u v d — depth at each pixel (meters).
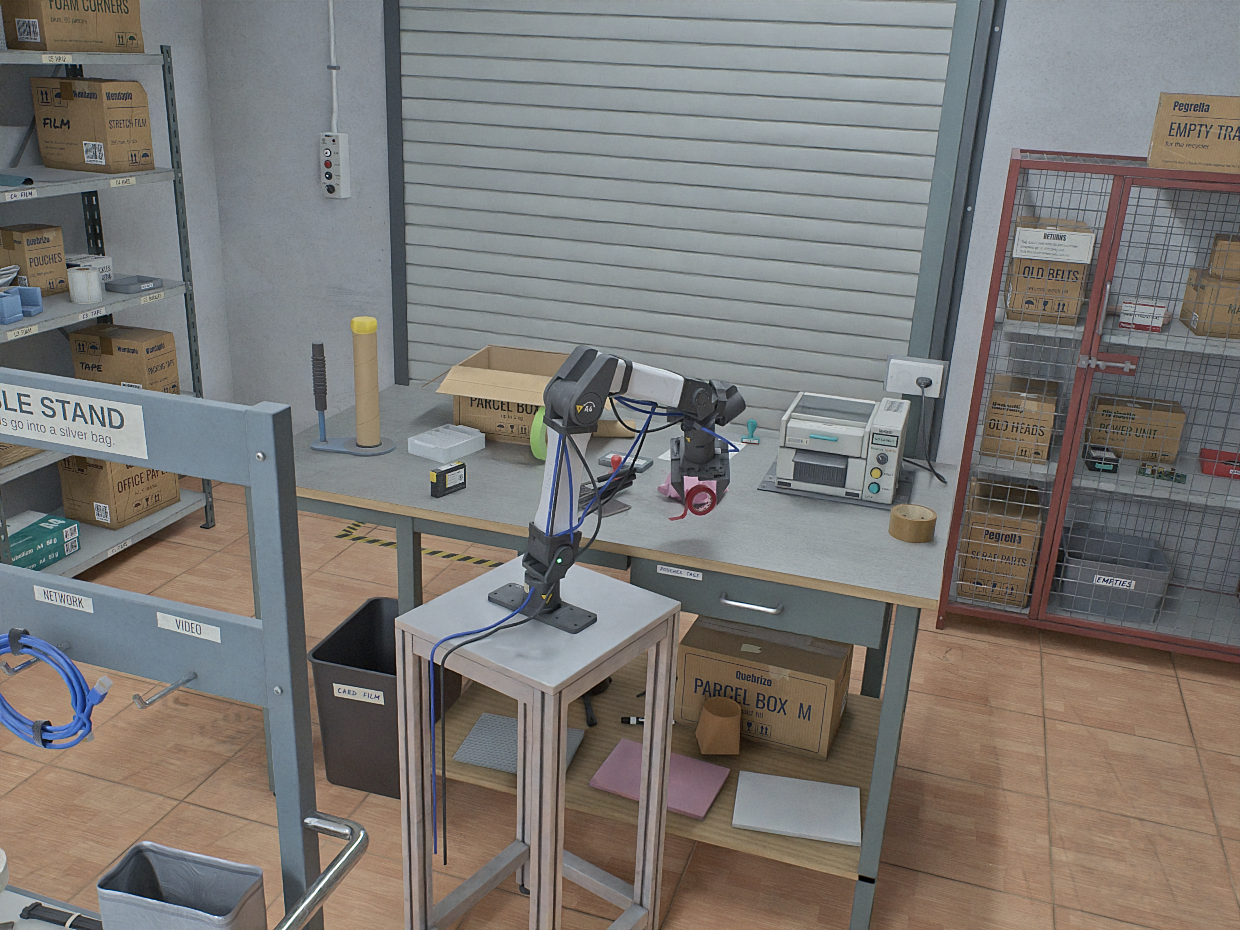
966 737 3.080
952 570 3.580
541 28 3.866
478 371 2.597
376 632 2.951
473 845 2.576
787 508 2.342
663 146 3.866
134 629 1.073
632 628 1.907
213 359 4.689
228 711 3.040
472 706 2.757
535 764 1.793
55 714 2.990
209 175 4.491
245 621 1.033
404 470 2.450
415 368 4.468
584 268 4.104
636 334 4.126
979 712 3.203
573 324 4.198
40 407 1.017
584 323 4.181
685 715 2.709
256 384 4.802
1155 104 3.404
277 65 4.282
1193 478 3.267
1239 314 3.211
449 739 2.622
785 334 3.947
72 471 3.772
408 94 4.100
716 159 3.825
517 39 3.907
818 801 2.445
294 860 1.096
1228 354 3.147
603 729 2.689
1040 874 2.569
